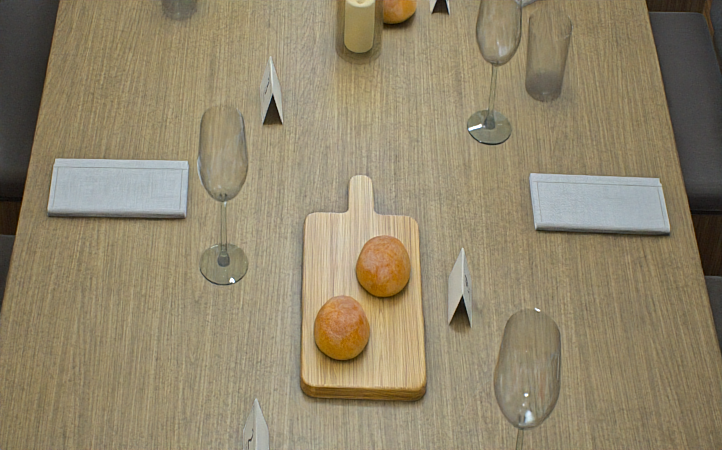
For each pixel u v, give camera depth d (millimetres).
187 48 2534
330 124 2431
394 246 2164
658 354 2154
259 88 2478
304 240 2235
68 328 2130
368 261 2158
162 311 2158
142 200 2280
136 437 2014
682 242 2299
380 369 2083
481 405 2078
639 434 2060
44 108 2420
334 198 2323
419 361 2096
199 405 2053
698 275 2257
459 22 2616
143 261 2218
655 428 2068
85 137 2382
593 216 2306
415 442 2031
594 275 2246
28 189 2302
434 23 2610
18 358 2091
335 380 2067
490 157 2400
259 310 2168
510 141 2426
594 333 2173
